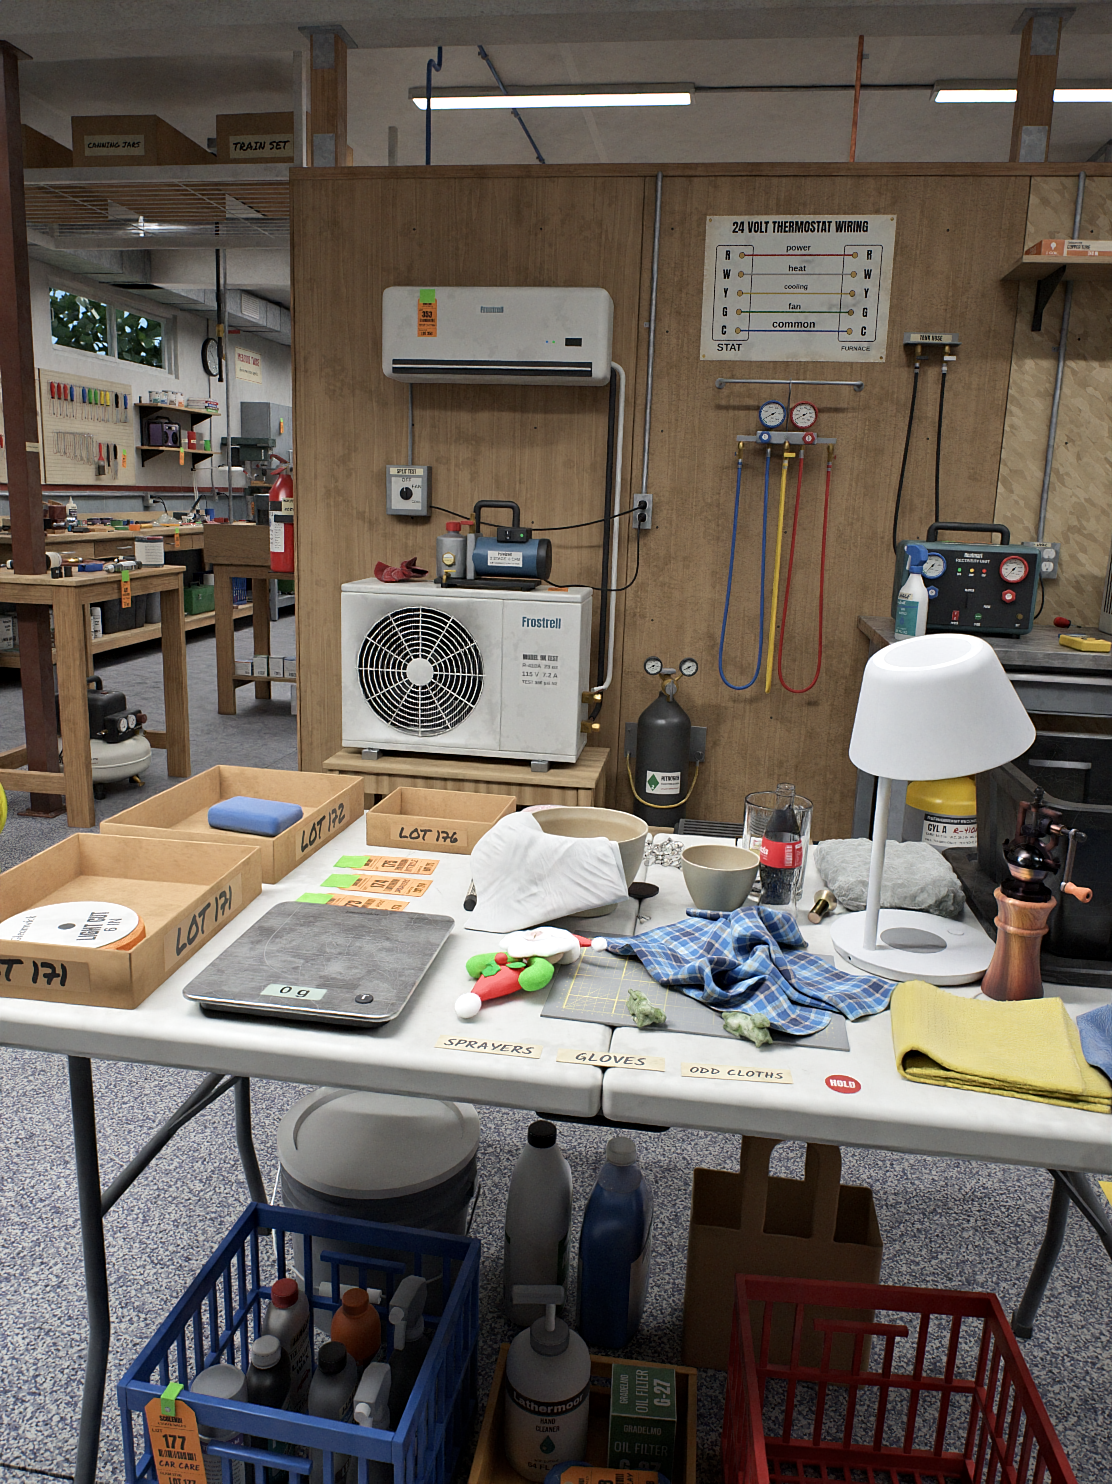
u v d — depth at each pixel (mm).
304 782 1728
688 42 3971
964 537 3351
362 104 4740
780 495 3341
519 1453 1379
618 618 3568
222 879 1254
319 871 1463
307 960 1133
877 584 3420
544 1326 1393
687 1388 1440
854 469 3359
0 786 3369
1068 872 1088
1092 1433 1485
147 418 8677
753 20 3170
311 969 1112
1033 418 3250
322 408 3573
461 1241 1428
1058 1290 1762
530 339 3243
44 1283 1702
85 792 3904
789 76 4258
